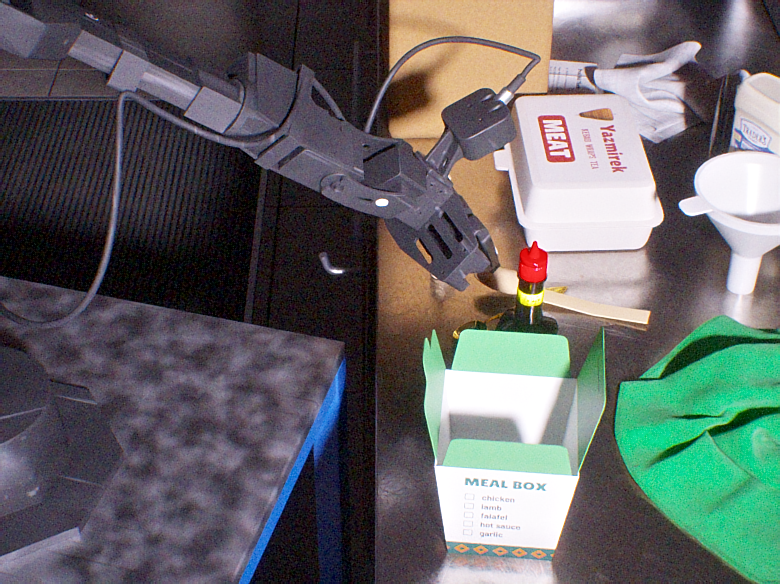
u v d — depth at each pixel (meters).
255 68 1.017
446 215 1.137
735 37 1.612
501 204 1.355
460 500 0.971
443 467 0.946
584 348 1.192
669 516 1.044
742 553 1.016
